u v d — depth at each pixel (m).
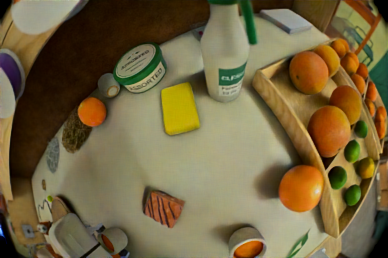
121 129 0.272
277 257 0.118
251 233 0.128
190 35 0.336
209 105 0.247
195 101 0.256
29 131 0.223
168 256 0.163
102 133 0.283
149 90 0.290
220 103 0.244
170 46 0.333
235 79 0.171
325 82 0.137
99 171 0.251
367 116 0.106
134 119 0.273
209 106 0.247
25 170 0.287
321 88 0.148
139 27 0.262
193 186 0.206
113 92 0.288
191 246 0.167
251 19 0.075
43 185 0.281
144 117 0.269
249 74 0.253
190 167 0.218
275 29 0.293
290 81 0.222
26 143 0.231
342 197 0.110
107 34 0.228
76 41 0.183
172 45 0.333
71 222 0.096
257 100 0.231
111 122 0.286
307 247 0.101
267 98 0.213
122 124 0.276
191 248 0.165
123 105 0.294
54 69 0.189
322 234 0.099
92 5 0.133
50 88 0.217
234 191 0.190
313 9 0.209
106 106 0.310
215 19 0.101
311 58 0.136
